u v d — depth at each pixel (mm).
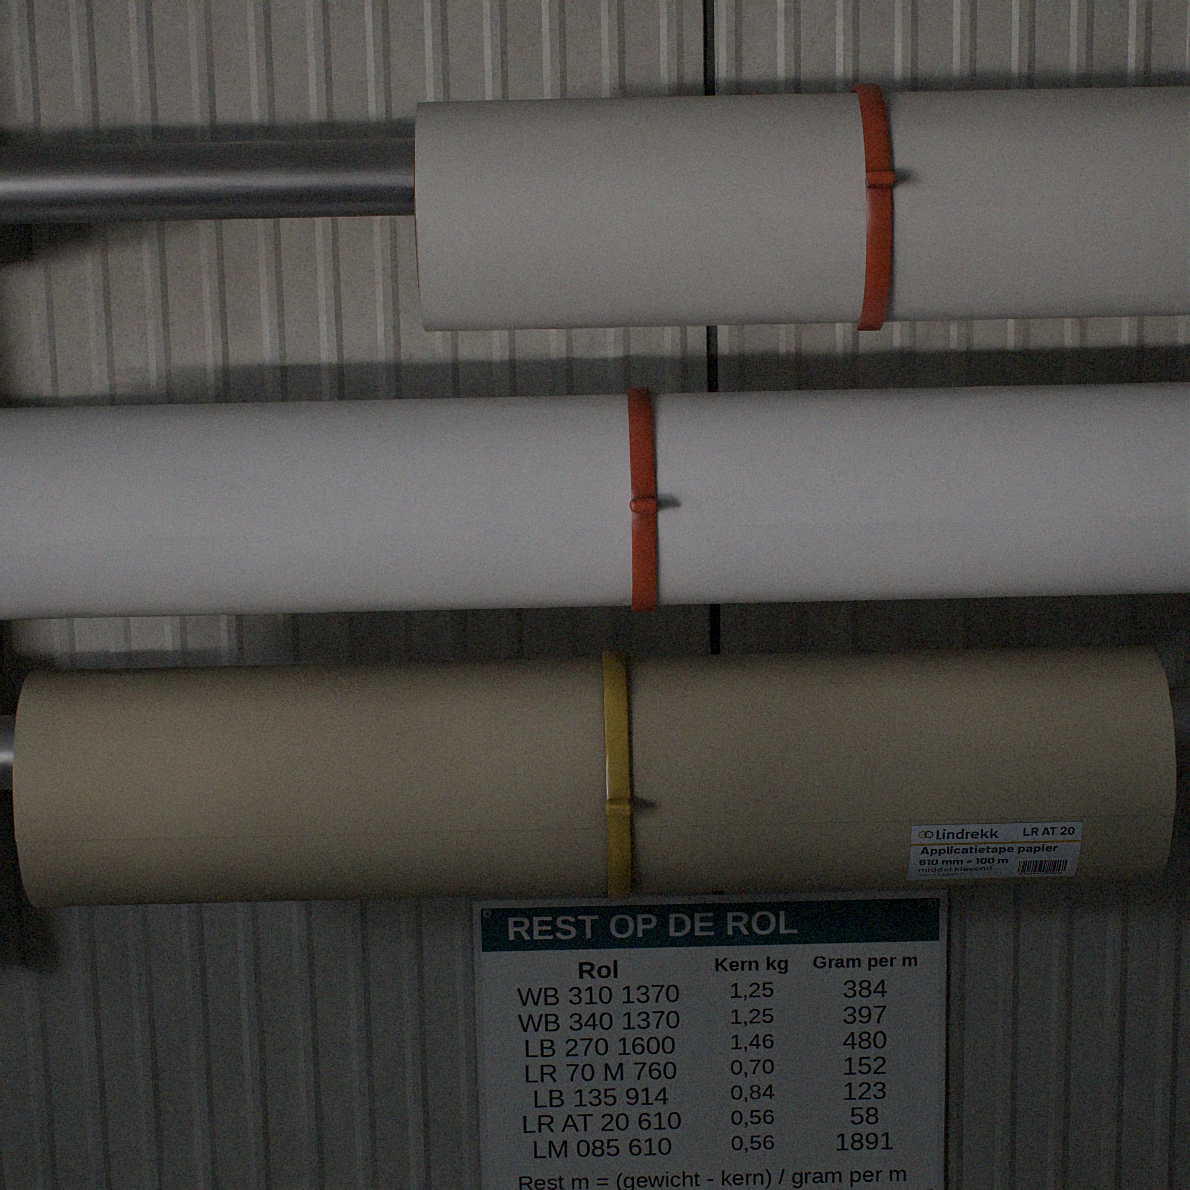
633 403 1605
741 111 1561
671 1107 1920
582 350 1799
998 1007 1911
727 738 1618
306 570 1592
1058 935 1900
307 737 1618
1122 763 1617
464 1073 1917
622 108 1564
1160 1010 1914
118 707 1629
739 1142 1927
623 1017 1904
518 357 1800
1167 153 1544
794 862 1635
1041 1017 1914
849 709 1626
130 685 1644
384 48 1752
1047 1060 1921
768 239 1544
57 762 1613
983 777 1616
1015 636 1849
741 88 1761
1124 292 1569
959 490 1584
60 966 1894
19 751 1615
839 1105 1922
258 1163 1930
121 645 1841
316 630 1841
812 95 1580
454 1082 1918
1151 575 1610
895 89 1763
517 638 1844
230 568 1590
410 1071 1916
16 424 1602
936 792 1616
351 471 1583
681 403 1612
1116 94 1573
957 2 1751
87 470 1582
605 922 1888
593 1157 1928
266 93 1758
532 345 1798
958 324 1799
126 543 1582
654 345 1799
